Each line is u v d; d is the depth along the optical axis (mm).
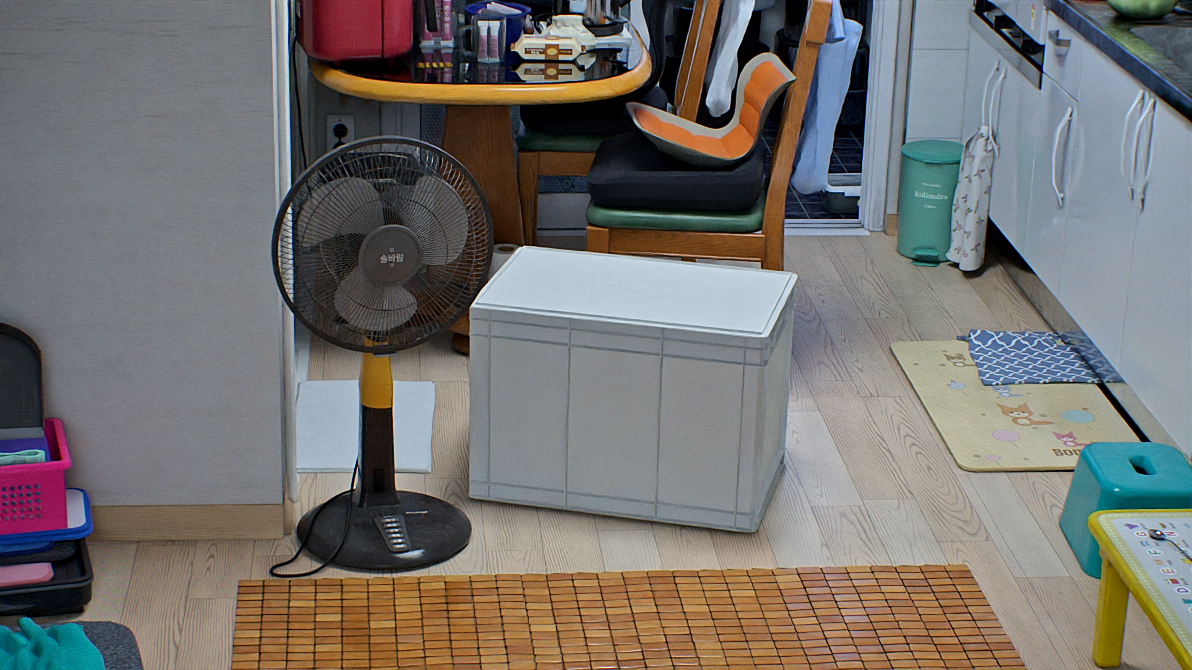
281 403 4475
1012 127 5846
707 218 5082
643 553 4485
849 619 4233
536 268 4775
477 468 4676
